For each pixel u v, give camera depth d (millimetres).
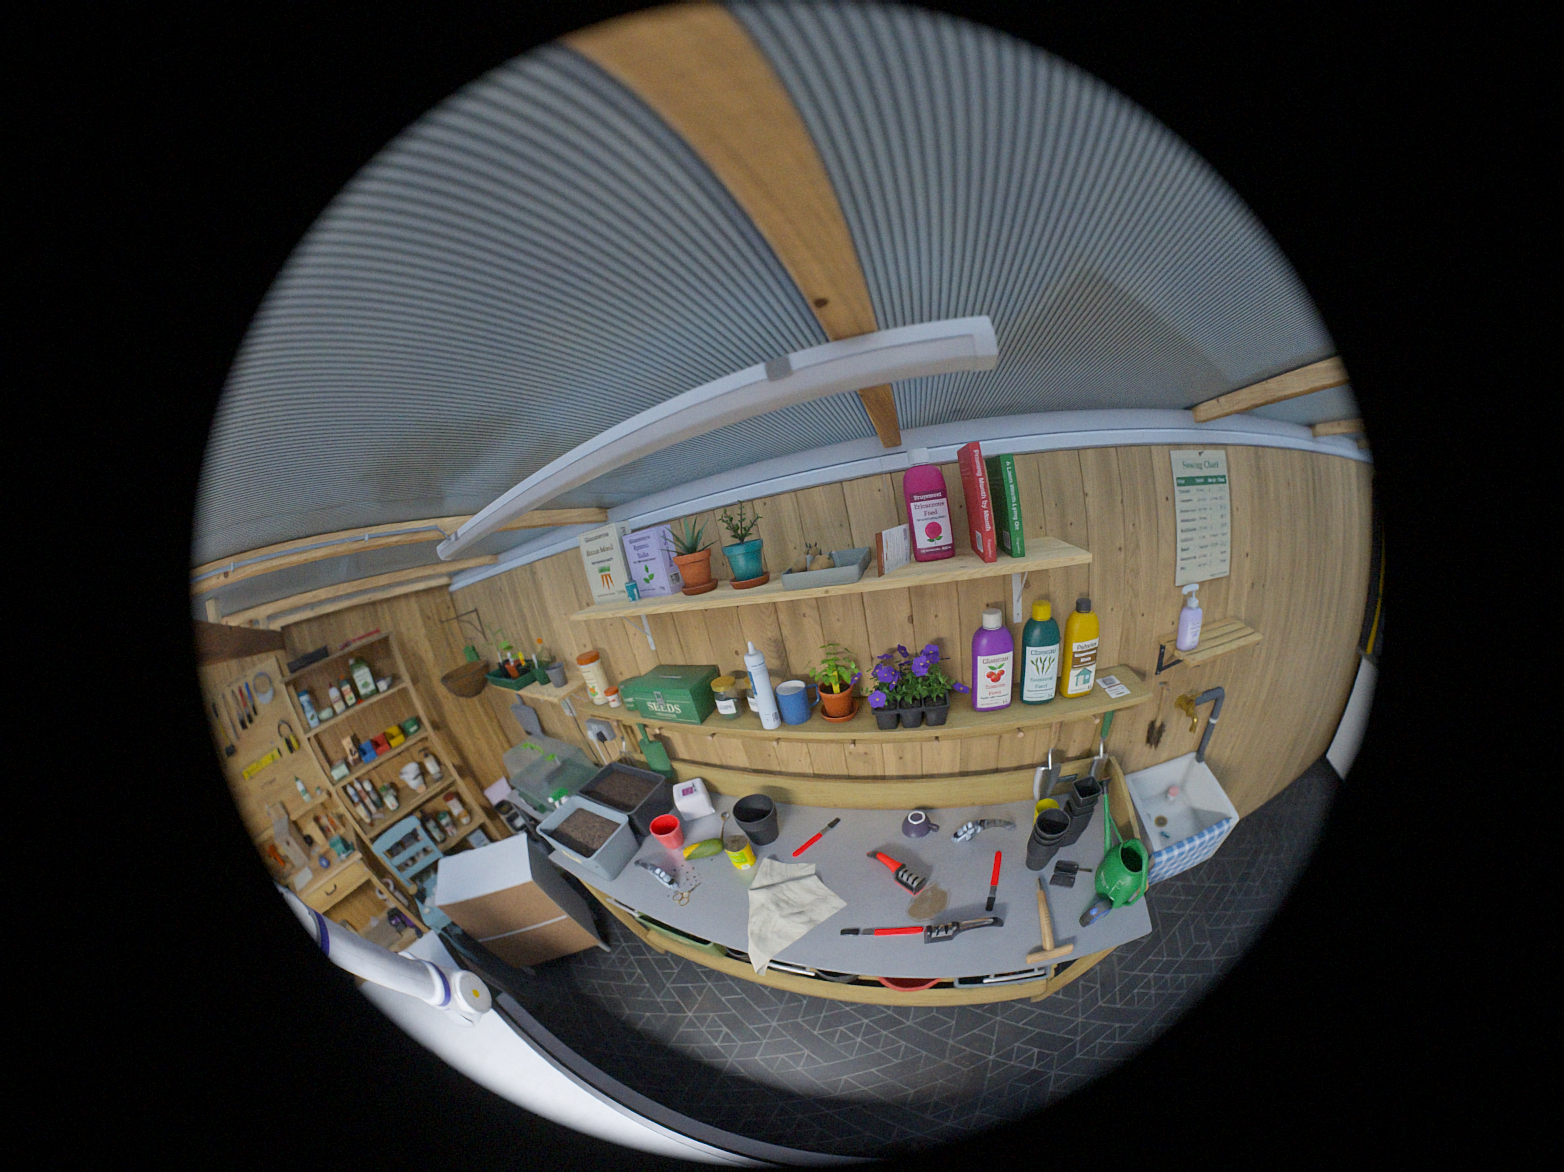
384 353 118
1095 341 314
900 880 706
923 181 120
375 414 174
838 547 914
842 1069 370
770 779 1116
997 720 718
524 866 932
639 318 253
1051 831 600
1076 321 275
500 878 825
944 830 847
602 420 463
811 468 915
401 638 1456
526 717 1675
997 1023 397
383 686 1128
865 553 801
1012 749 883
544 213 98
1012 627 812
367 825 681
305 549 242
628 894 749
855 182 127
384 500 364
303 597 476
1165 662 652
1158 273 122
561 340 243
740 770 1245
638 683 1074
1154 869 381
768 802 1013
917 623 897
